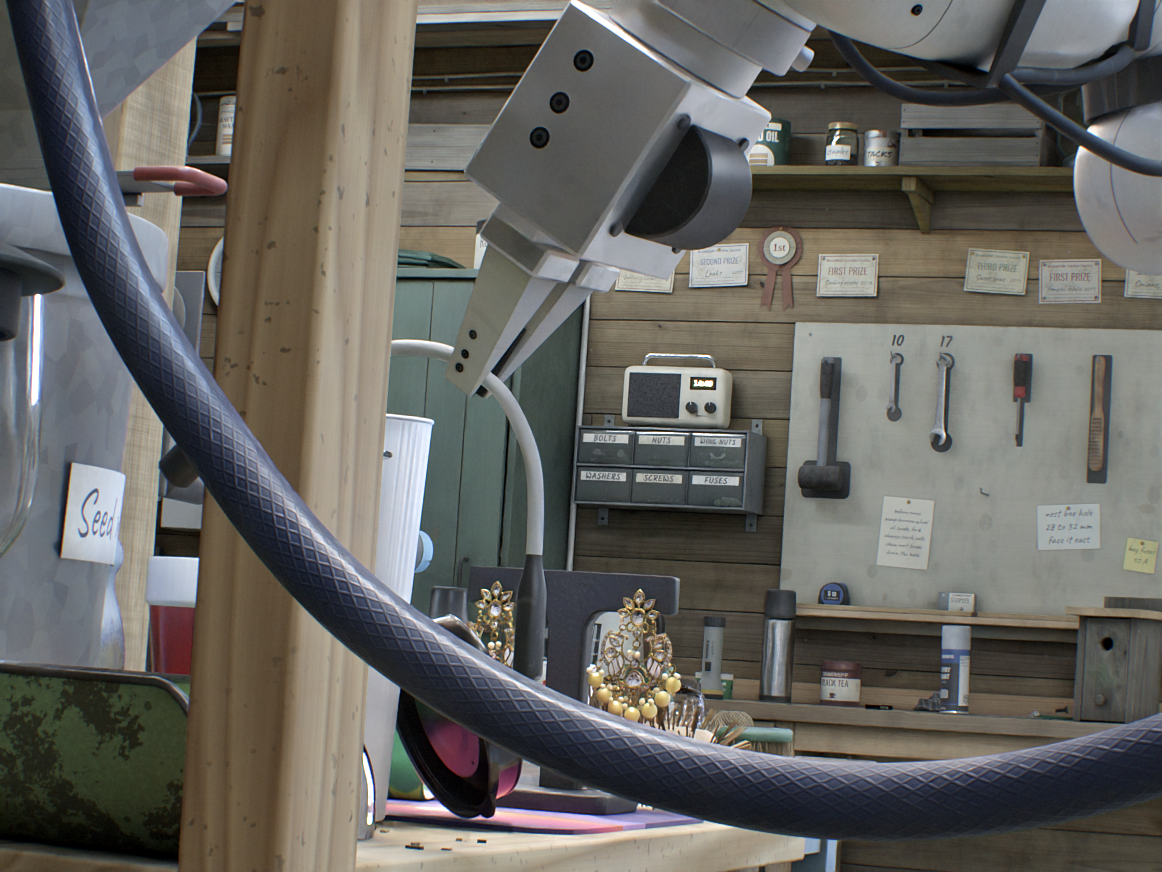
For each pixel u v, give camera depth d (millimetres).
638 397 6623
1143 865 6198
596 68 997
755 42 993
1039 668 6331
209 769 777
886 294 6547
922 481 6448
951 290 6491
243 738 774
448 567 6447
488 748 1176
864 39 978
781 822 510
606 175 993
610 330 6790
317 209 781
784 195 6662
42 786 902
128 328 579
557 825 1219
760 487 6579
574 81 1000
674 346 6727
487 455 6439
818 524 6528
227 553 781
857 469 6507
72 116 594
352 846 809
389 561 1169
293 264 782
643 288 6762
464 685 538
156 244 1173
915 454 6460
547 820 1253
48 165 595
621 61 993
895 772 502
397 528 1171
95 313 1138
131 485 1788
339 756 799
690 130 1002
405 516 1176
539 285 1030
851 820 503
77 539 1136
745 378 6654
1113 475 6286
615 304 6791
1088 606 6278
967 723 5853
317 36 787
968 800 493
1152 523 6243
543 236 1009
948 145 6315
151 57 1488
